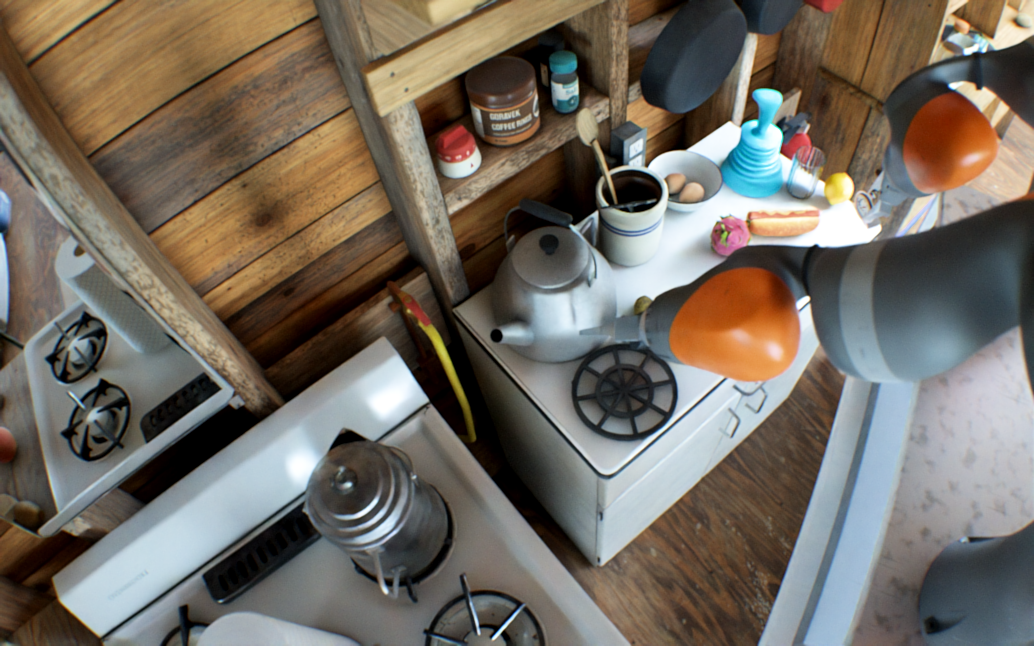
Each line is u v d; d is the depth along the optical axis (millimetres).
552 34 999
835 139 1590
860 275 495
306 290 1100
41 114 528
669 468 1263
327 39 800
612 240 1113
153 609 878
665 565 1690
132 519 881
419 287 1195
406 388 1021
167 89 698
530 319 994
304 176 936
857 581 1303
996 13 1463
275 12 727
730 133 1339
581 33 999
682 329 694
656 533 1745
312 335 1187
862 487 1426
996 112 1701
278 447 941
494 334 956
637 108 1375
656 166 1239
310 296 1117
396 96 746
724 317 630
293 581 907
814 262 601
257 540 933
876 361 492
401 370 1009
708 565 1674
